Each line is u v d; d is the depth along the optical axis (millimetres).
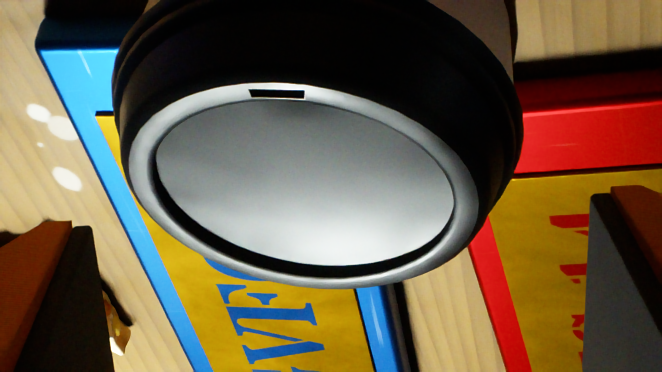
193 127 187
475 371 452
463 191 188
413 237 205
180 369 486
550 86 313
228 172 197
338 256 214
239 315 417
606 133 314
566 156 324
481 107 183
